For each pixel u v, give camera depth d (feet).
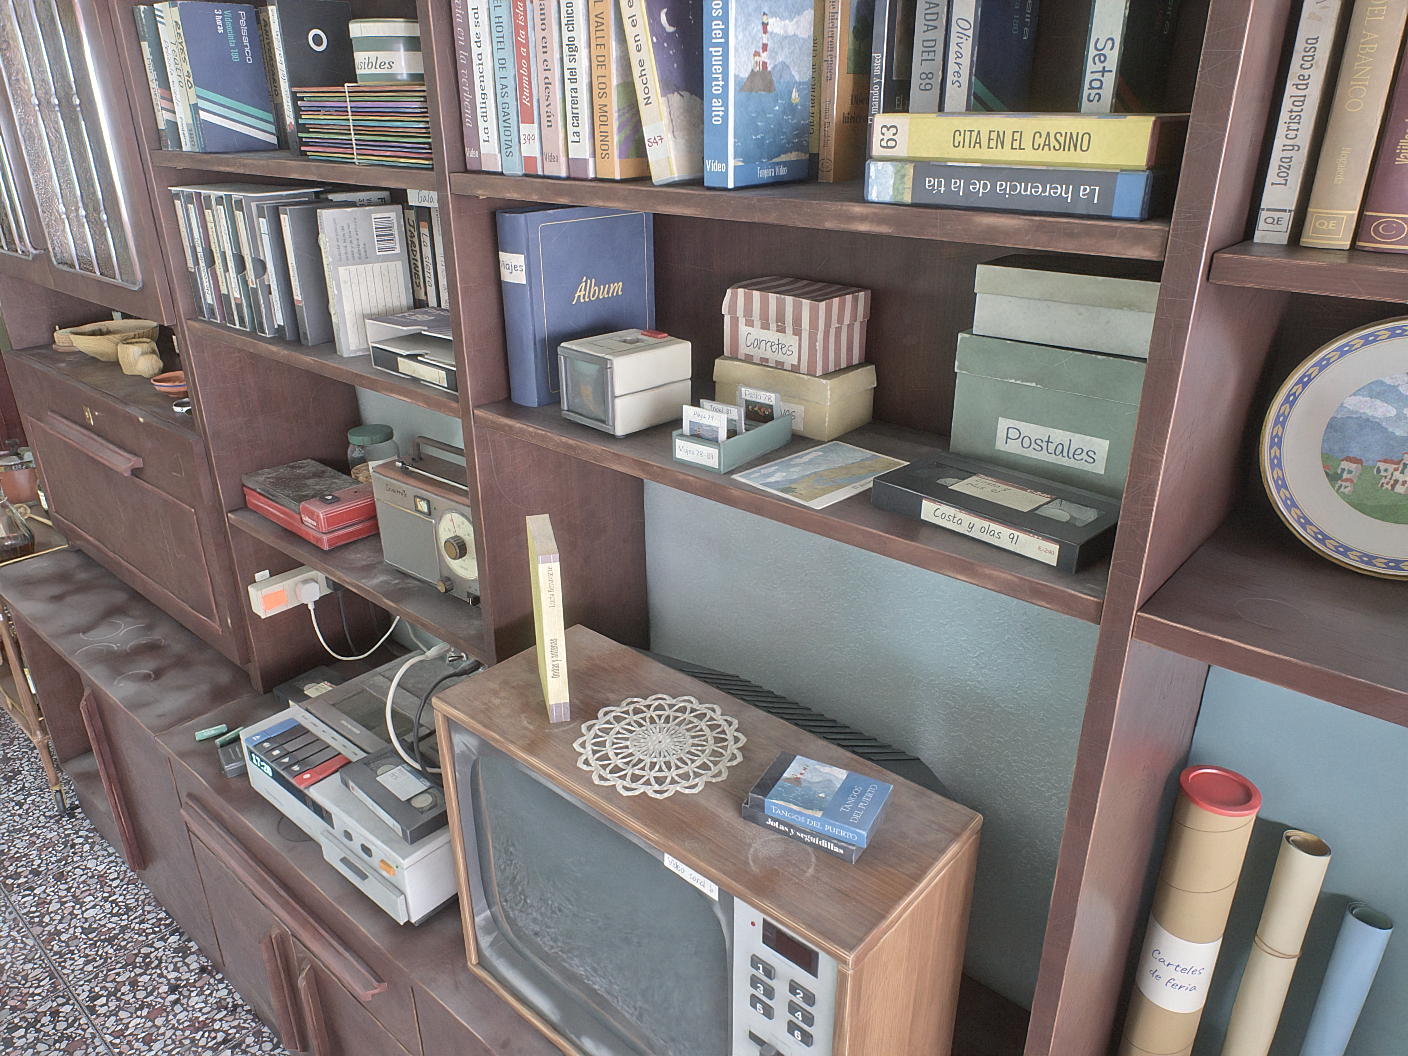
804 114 2.835
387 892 4.266
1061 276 2.625
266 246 4.513
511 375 3.669
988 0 2.509
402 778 4.527
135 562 6.701
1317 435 2.409
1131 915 3.148
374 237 4.266
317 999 5.206
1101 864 2.603
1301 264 1.814
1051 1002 2.684
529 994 3.754
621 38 2.789
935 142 2.222
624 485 4.399
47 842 8.253
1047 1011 2.703
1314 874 2.895
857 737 3.600
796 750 3.189
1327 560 2.419
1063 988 2.648
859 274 3.368
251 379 5.460
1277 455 2.446
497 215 3.445
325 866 4.686
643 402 3.315
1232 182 1.894
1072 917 2.552
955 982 3.126
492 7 3.012
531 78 2.989
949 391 3.278
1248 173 1.961
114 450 6.158
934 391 3.315
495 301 3.612
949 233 2.218
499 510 3.885
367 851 4.337
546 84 2.953
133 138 4.798
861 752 3.347
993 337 2.813
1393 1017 2.997
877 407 3.484
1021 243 2.117
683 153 2.767
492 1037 3.832
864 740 3.616
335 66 4.287
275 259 4.513
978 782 3.778
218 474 5.459
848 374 3.264
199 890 6.206
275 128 4.877
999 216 2.131
